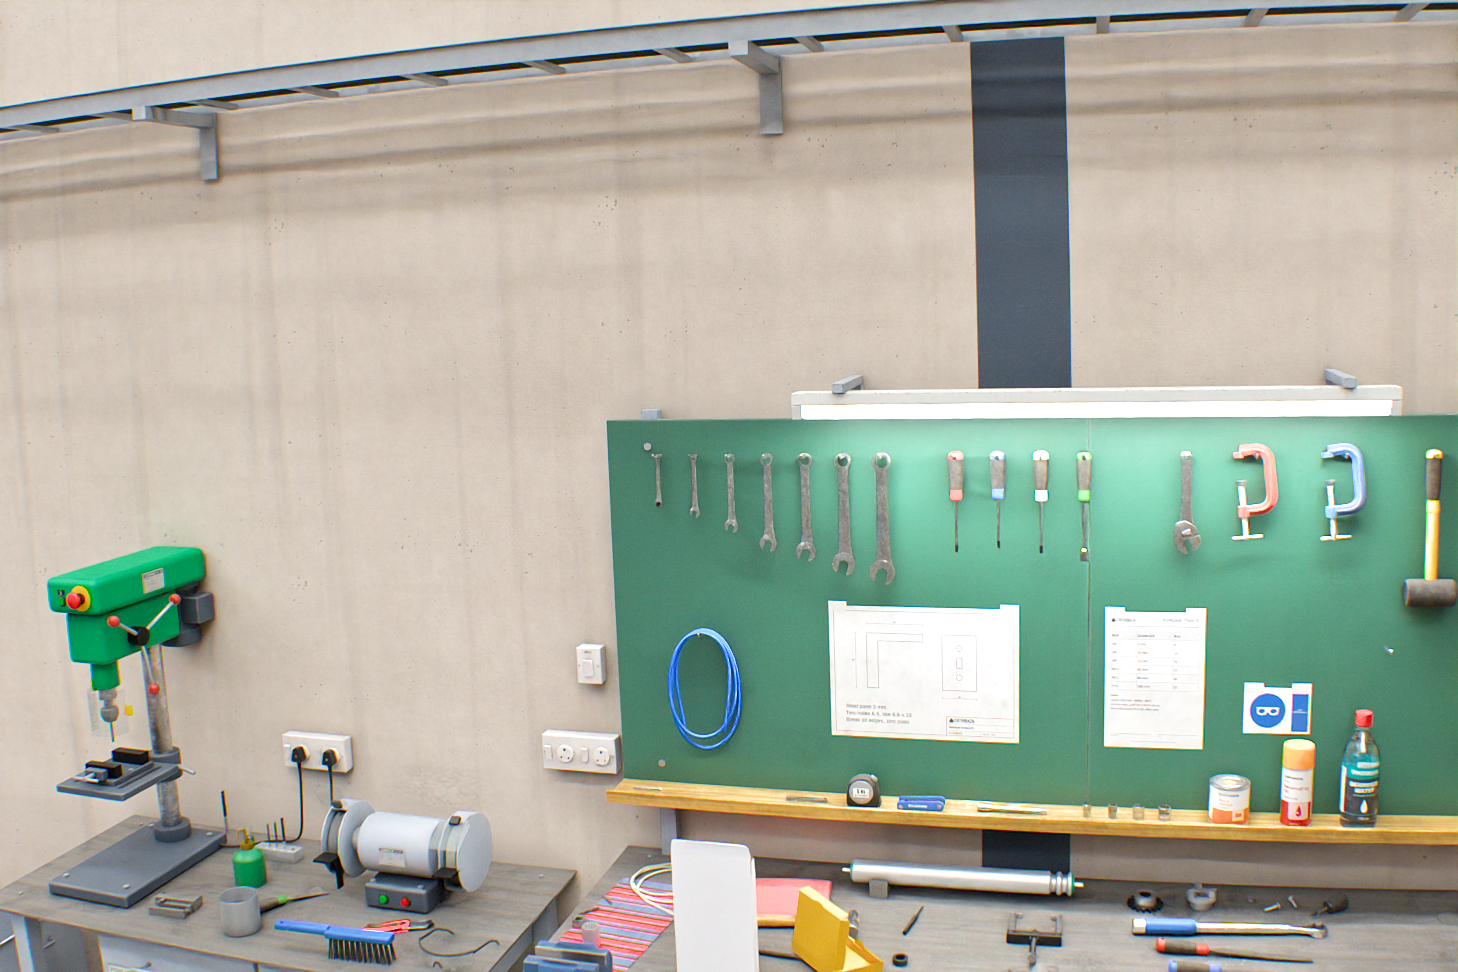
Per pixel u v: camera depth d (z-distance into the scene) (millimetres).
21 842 3708
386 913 2979
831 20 2564
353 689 3320
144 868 3125
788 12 2584
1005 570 2802
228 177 3254
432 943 2833
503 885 3126
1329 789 2672
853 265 2870
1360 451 2587
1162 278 2706
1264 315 2661
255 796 3444
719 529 2957
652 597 3017
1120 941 2582
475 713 3234
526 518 3138
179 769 3311
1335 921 2589
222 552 3381
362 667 3306
